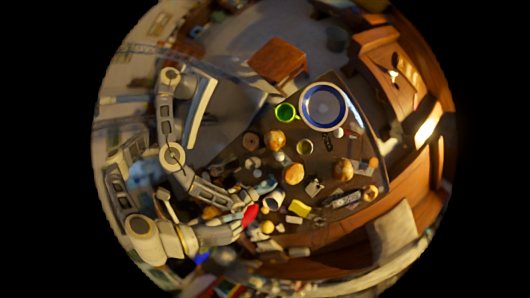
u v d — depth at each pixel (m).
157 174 4.139
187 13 0.579
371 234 0.426
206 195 0.333
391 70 0.334
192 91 0.413
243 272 0.885
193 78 0.390
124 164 0.115
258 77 1.122
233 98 1.057
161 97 0.253
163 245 0.059
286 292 0.417
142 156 1.112
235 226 0.190
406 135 0.374
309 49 0.877
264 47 0.661
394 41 0.233
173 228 0.097
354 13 0.304
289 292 0.409
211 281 0.609
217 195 0.349
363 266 0.285
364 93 0.769
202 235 0.129
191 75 0.382
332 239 0.664
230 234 0.167
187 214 1.205
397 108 0.402
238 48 1.162
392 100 0.410
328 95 0.401
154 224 0.071
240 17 1.068
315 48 0.852
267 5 0.870
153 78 1.459
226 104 1.099
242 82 0.997
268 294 0.416
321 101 0.432
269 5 0.861
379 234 0.364
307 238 0.747
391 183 0.465
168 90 0.282
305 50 0.894
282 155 0.512
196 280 0.521
